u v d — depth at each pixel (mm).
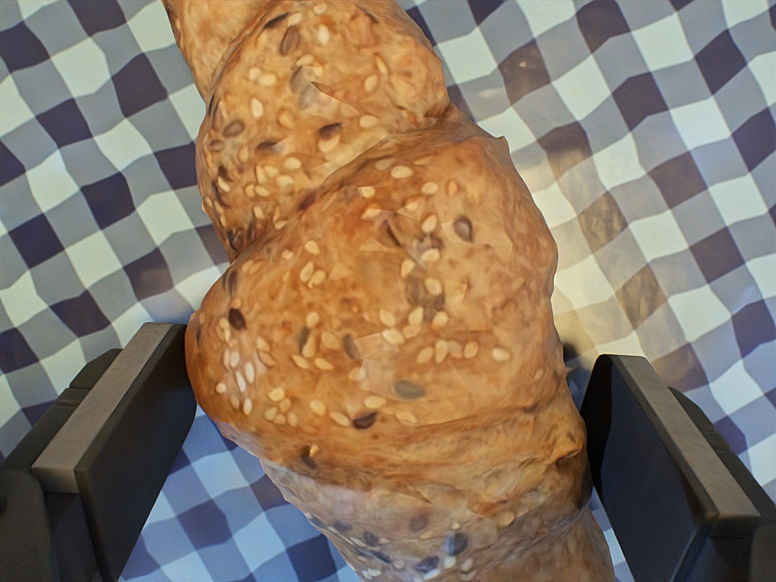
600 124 113
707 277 115
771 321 115
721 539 67
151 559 122
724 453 81
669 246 115
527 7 111
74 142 114
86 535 70
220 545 121
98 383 80
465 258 72
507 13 112
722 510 66
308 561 119
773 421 117
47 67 113
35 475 66
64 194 115
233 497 120
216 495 120
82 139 114
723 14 111
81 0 112
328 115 75
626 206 114
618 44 112
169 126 114
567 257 115
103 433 71
